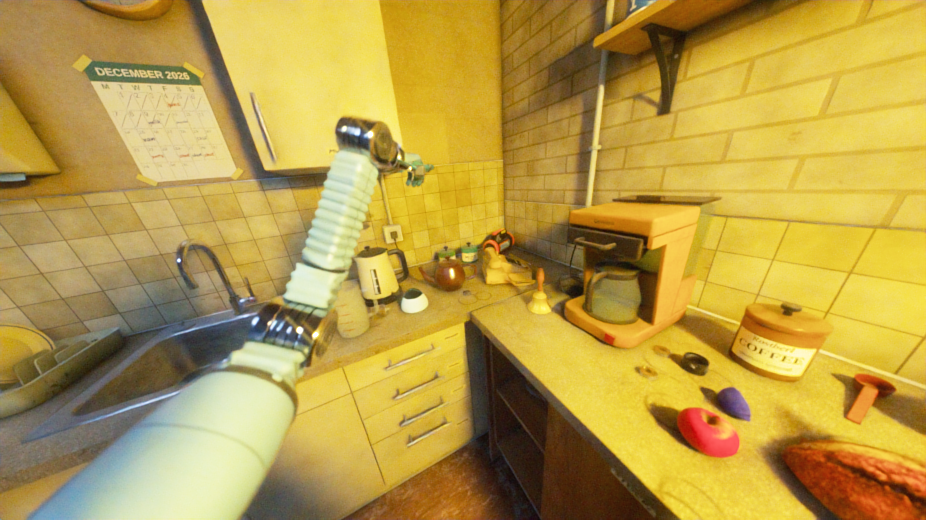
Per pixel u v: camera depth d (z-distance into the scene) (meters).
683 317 0.691
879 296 0.455
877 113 0.421
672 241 0.512
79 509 0.145
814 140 0.482
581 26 0.835
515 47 1.124
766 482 0.336
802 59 0.473
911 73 0.390
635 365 0.548
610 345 0.615
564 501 0.635
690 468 0.359
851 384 0.456
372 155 0.350
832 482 0.295
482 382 1.046
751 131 0.552
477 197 1.398
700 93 0.612
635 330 0.595
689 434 0.375
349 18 0.684
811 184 0.497
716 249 0.648
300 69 0.670
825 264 0.500
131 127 0.772
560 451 0.596
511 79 1.195
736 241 0.610
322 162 0.757
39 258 0.765
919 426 0.381
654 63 0.680
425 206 1.276
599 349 0.606
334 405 0.759
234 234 0.961
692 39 0.602
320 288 0.340
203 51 0.792
